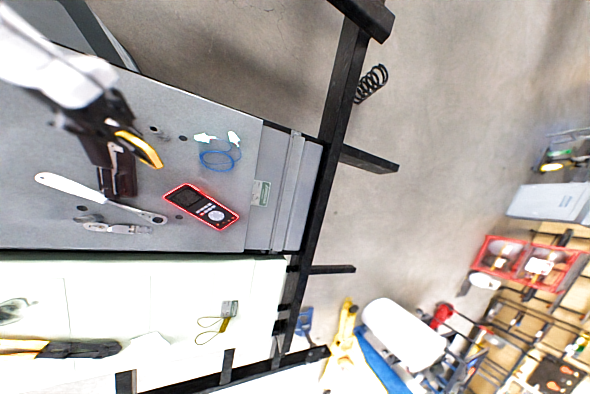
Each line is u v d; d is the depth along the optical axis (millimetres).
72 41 523
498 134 2069
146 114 469
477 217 2519
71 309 538
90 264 523
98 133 320
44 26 496
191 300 681
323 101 1140
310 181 730
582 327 3254
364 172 1454
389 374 1656
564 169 3333
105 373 636
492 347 4295
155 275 603
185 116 502
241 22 862
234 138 544
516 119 2123
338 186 1394
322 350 1219
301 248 855
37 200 437
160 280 614
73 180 452
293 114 1092
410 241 2035
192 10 785
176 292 649
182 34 796
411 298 2488
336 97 703
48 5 489
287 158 666
